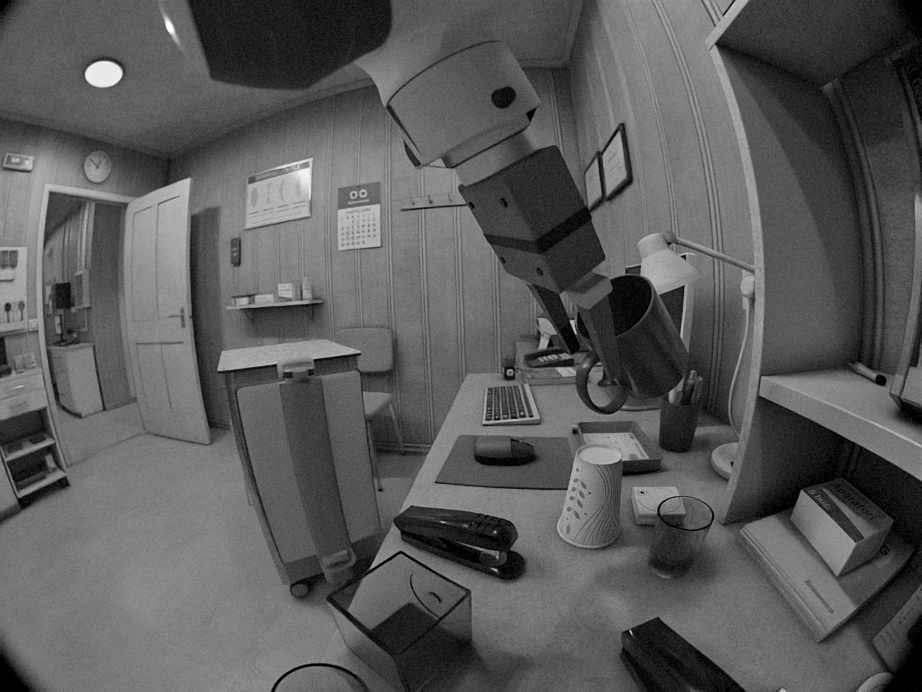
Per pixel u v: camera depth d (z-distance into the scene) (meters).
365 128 1.946
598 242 0.201
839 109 0.177
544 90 1.749
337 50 0.074
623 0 0.705
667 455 0.499
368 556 1.053
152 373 2.031
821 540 0.159
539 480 0.476
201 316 2.325
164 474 1.536
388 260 2.031
